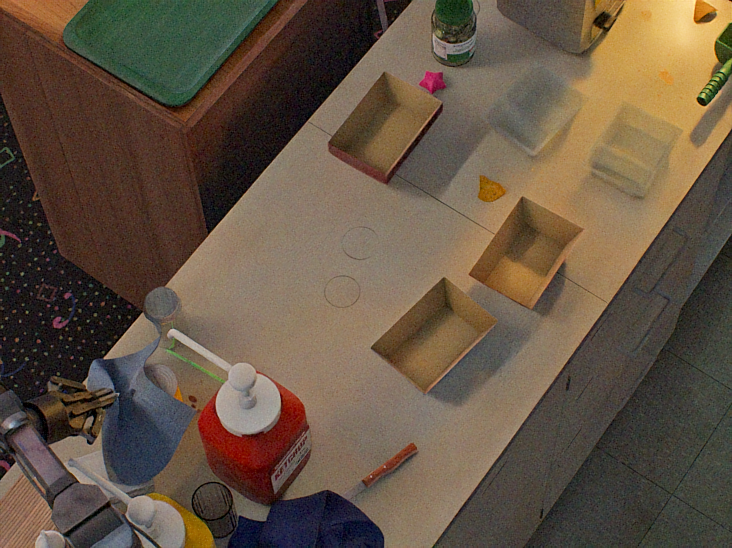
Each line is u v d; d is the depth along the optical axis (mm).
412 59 3072
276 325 2814
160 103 3004
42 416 2470
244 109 3075
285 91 3192
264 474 2541
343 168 2961
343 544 2610
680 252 2974
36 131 3416
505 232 2855
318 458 2695
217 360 2435
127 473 2643
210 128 2994
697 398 3810
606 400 3375
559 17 2986
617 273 2844
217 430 2518
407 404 2737
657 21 3102
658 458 3741
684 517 3670
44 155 3500
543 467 3163
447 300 2815
